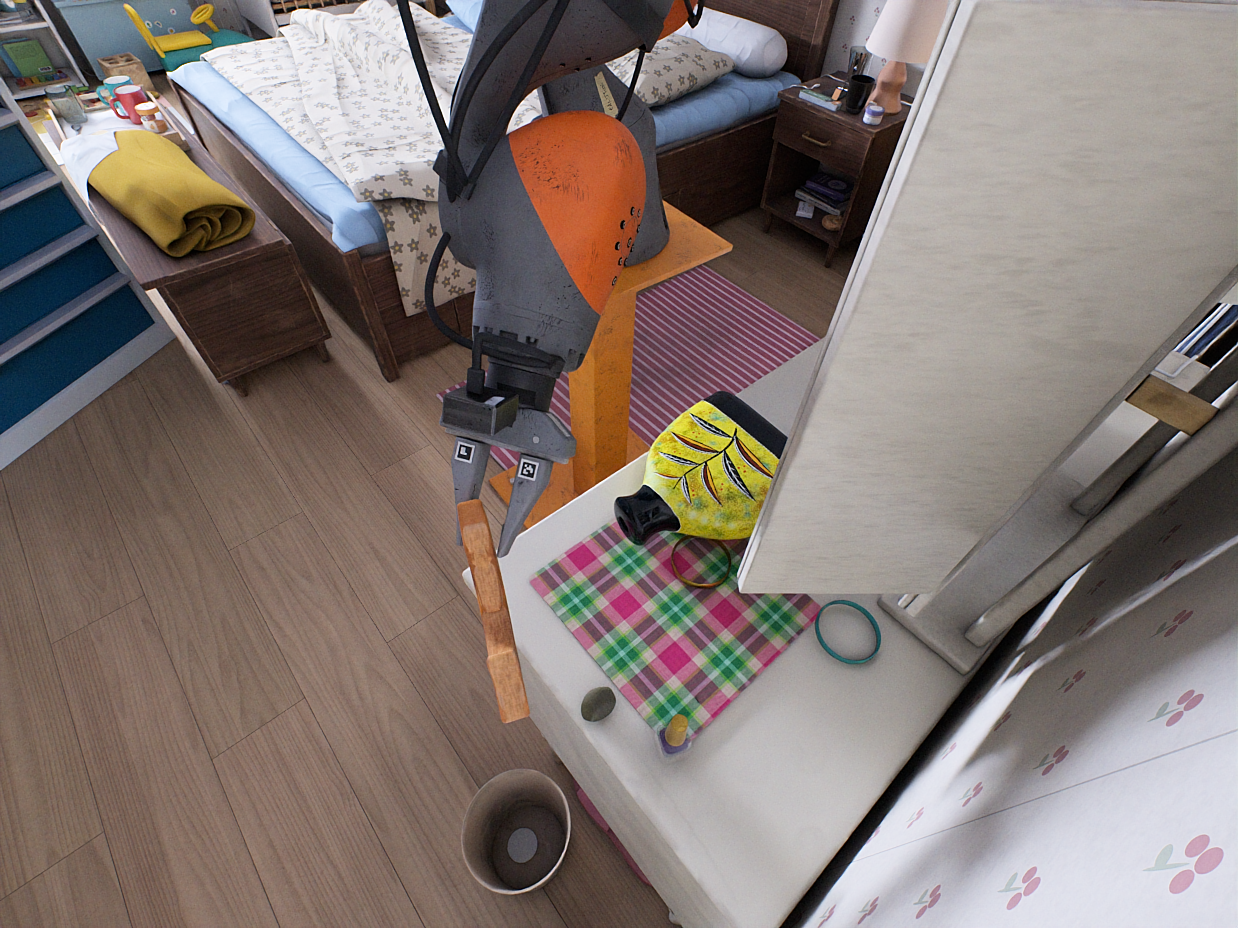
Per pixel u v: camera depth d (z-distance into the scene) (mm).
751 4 2441
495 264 462
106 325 1802
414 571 1493
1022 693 468
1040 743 350
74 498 1586
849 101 2026
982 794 366
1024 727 398
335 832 1138
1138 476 831
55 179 1557
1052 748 329
